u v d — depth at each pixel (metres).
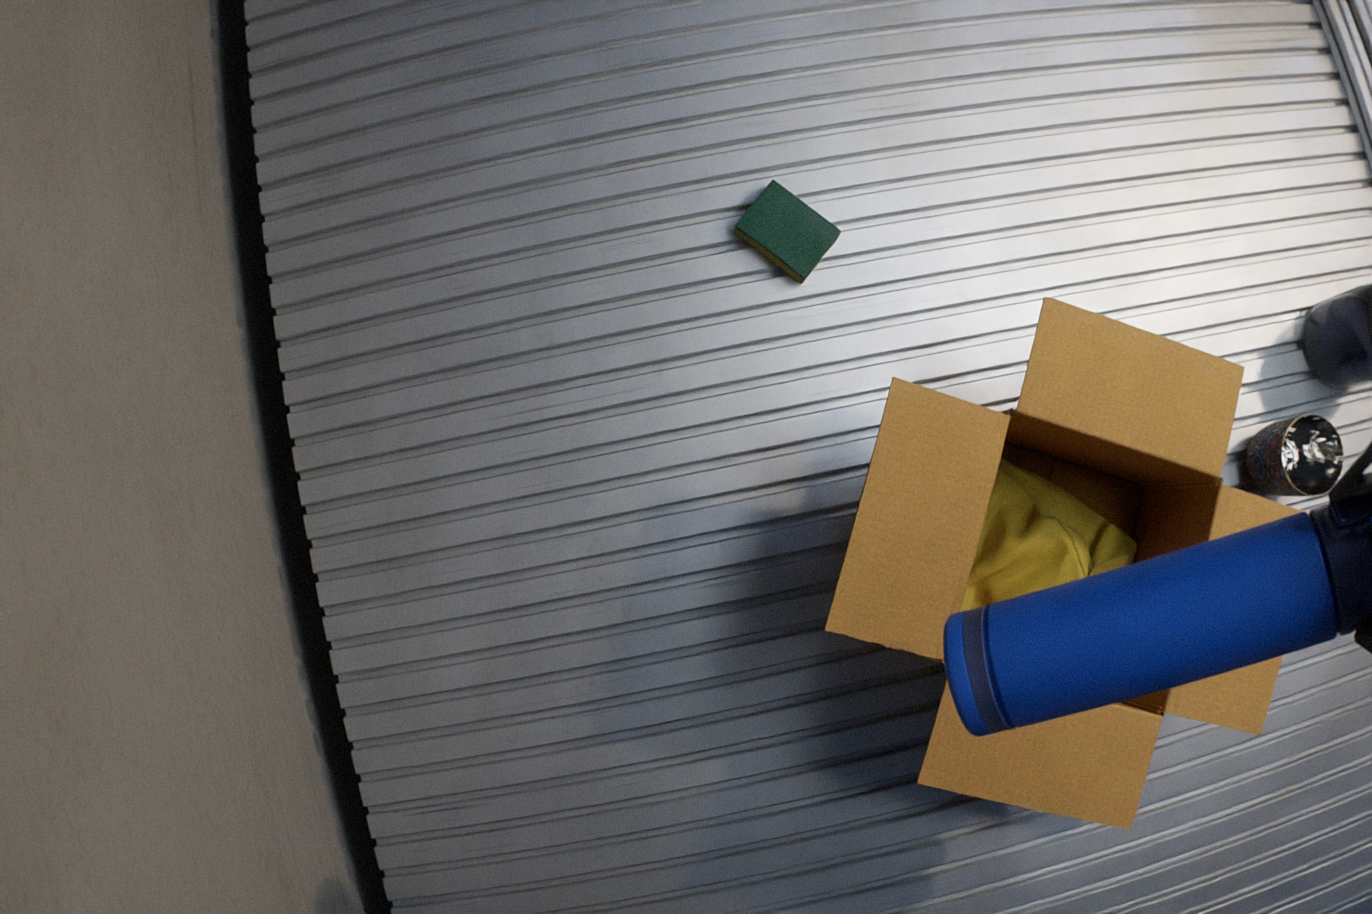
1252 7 1.017
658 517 0.987
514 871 0.968
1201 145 1.019
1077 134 1.007
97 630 0.650
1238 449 0.987
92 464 0.690
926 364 0.994
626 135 1.022
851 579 0.804
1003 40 1.014
